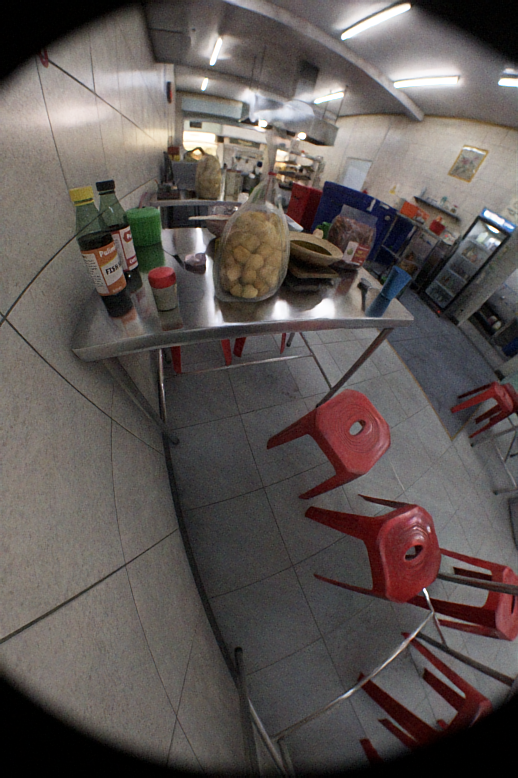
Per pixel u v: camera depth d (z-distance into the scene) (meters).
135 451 0.449
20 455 0.116
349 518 0.574
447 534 0.792
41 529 0.109
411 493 0.929
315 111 2.937
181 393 1.016
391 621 0.511
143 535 0.326
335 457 0.548
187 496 0.746
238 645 0.421
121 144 0.356
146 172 0.759
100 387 0.335
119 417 0.403
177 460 0.823
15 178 0.083
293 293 0.420
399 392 1.377
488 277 2.016
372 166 3.092
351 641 0.458
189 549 0.600
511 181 1.138
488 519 0.863
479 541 0.765
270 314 0.358
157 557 0.340
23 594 0.058
